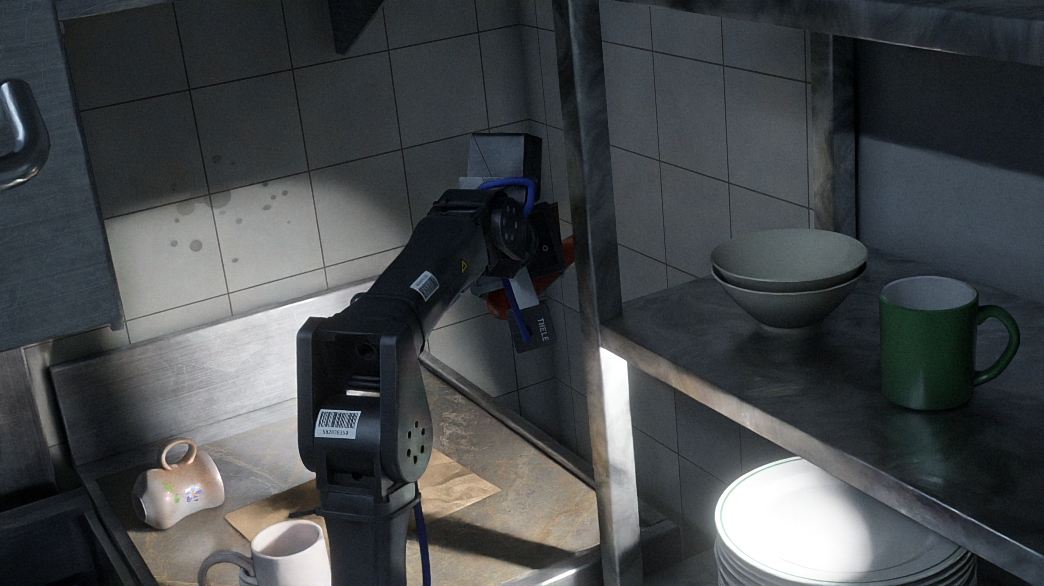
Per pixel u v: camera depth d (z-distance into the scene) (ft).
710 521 6.427
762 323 4.230
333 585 3.379
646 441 6.771
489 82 6.795
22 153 3.348
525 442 5.941
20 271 3.630
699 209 5.822
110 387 6.144
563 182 6.823
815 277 4.348
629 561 4.797
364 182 6.593
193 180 6.156
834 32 3.091
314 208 6.496
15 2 3.443
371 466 3.269
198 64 6.025
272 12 6.133
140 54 5.885
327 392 3.445
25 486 5.855
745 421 3.832
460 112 6.758
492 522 5.327
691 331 4.299
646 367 4.244
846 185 4.842
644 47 5.866
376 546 3.311
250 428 6.366
